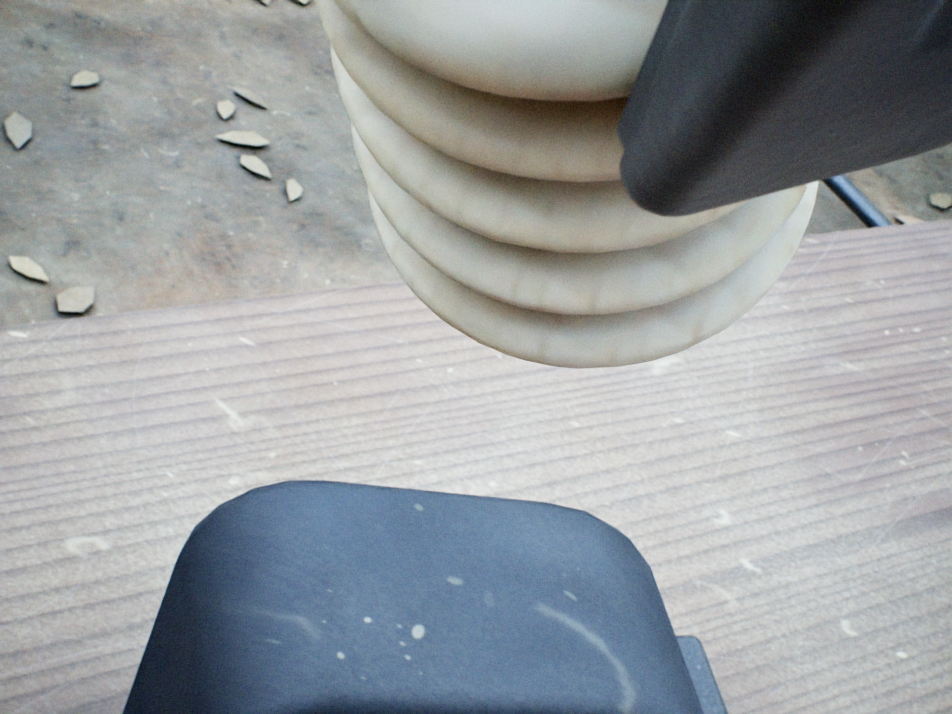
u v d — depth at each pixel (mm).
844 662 357
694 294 77
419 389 375
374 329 384
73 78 1812
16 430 326
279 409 355
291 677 219
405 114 64
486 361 390
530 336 78
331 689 217
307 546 233
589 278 73
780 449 403
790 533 382
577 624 239
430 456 360
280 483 243
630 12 57
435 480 356
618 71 57
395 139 69
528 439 375
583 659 234
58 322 352
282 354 368
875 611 372
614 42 57
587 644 237
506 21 57
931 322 467
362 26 59
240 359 362
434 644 227
